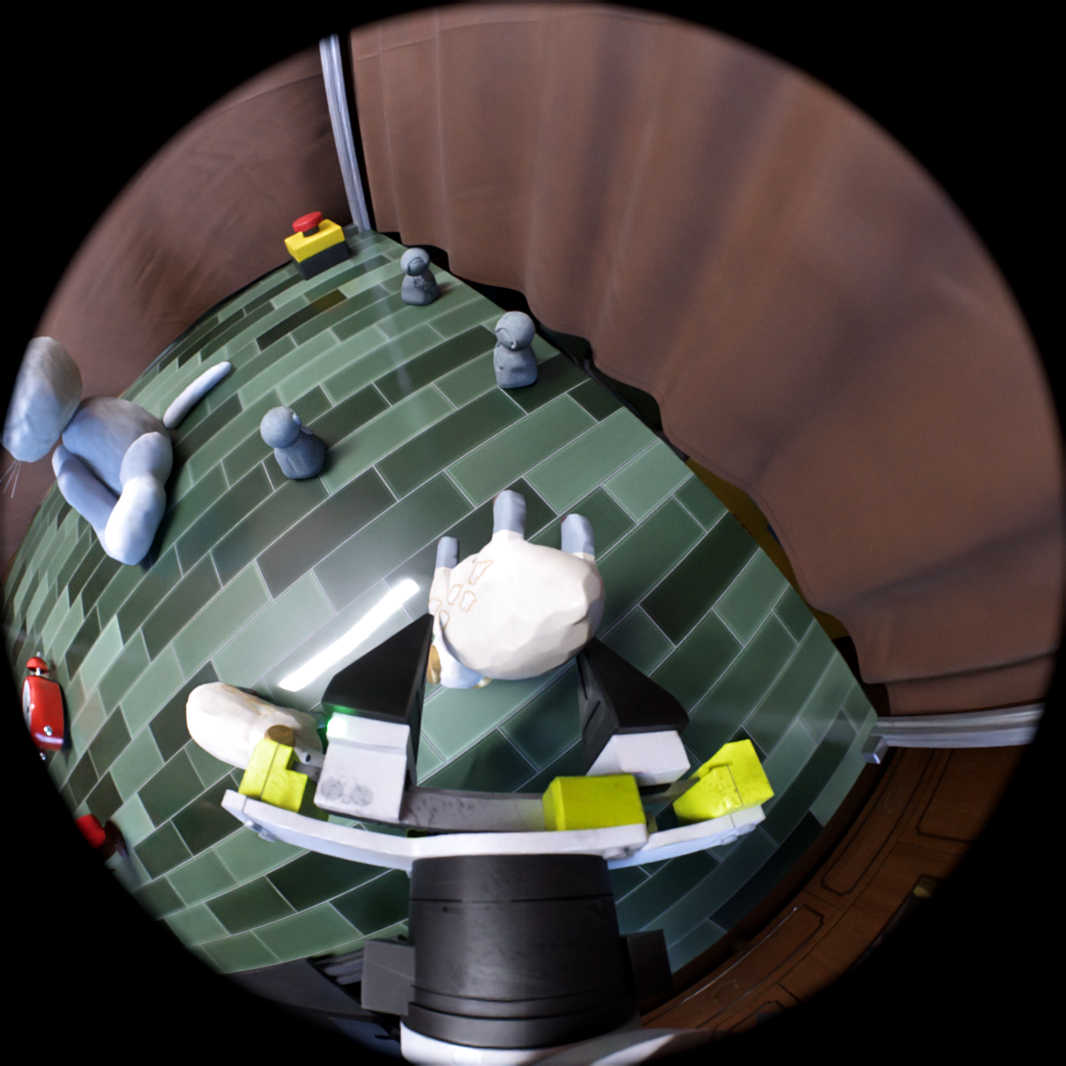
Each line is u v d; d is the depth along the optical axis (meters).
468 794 0.091
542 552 0.115
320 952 0.119
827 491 0.196
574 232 0.214
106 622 0.187
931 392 0.100
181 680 0.186
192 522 0.231
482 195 0.238
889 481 0.146
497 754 0.197
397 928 0.142
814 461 0.198
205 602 0.210
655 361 0.262
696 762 0.199
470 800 0.081
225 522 0.233
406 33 0.090
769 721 0.208
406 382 0.286
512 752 0.198
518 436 0.272
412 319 0.316
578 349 1.154
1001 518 0.075
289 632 0.211
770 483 0.243
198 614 0.206
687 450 0.273
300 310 0.324
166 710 0.175
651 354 0.258
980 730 0.090
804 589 0.239
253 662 0.201
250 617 0.211
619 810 0.073
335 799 0.069
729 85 0.060
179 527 0.228
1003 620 0.089
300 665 0.205
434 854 0.062
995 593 0.095
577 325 0.304
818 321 0.127
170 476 0.244
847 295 0.105
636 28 0.052
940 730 0.128
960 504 0.100
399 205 0.316
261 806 0.061
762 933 0.503
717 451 0.252
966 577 0.113
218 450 0.256
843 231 0.082
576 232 0.214
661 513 0.257
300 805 0.071
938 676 0.154
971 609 0.115
